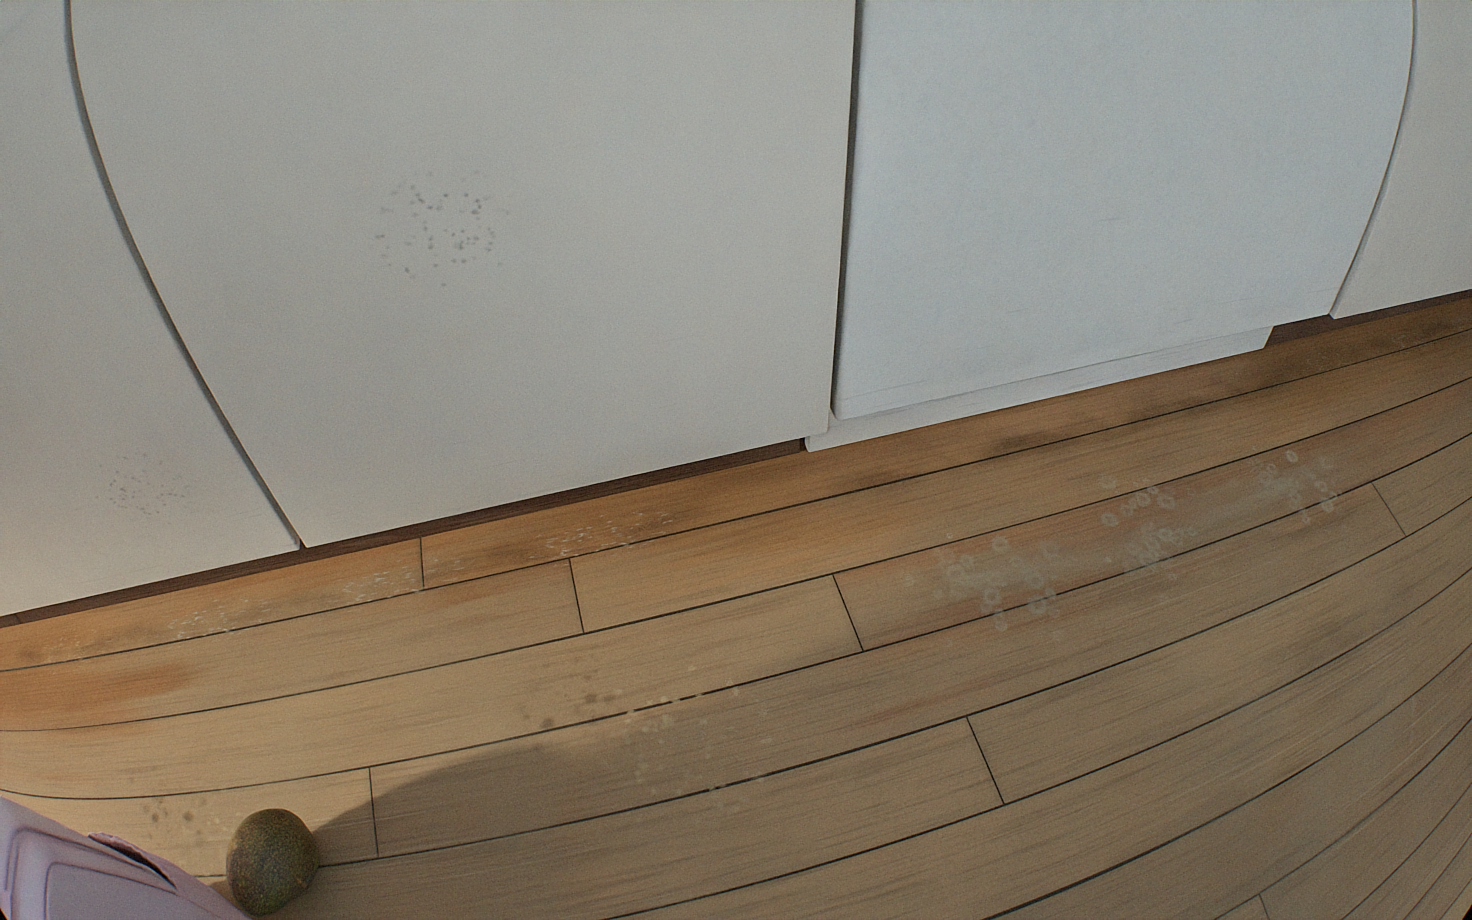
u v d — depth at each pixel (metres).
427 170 0.487
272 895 0.553
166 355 0.516
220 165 0.438
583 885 0.628
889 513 0.851
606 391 0.659
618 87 0.483
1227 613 0.765
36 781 0.628
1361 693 0.696
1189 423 0.920
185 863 0.611
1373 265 0.813
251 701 0.720
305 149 0.451
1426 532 0.810
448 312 0.566
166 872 0.447
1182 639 0.751
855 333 0.691
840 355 0.710
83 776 0.648
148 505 0.604
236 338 0.527
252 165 0.446
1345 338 1.015
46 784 0.629
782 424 0.742
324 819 0.653
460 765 0.690
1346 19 0.554
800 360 0.691
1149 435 0.909
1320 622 0.751
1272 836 0.620
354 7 0.401
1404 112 0.653
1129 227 0.682
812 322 0.664
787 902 0.619
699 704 0.727
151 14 0.351
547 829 0.657
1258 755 0.670
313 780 0.675
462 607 0.789
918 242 0.638
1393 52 0.587
